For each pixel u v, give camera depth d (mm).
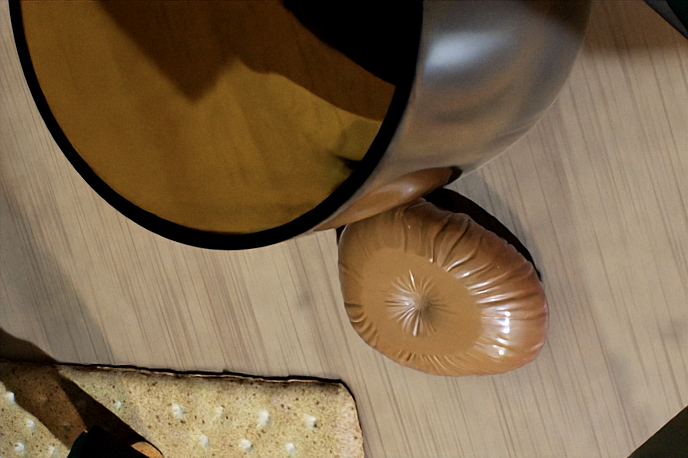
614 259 252
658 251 246
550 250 258
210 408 311
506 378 271
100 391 331
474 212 266
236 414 307
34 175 331
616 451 261
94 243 325
